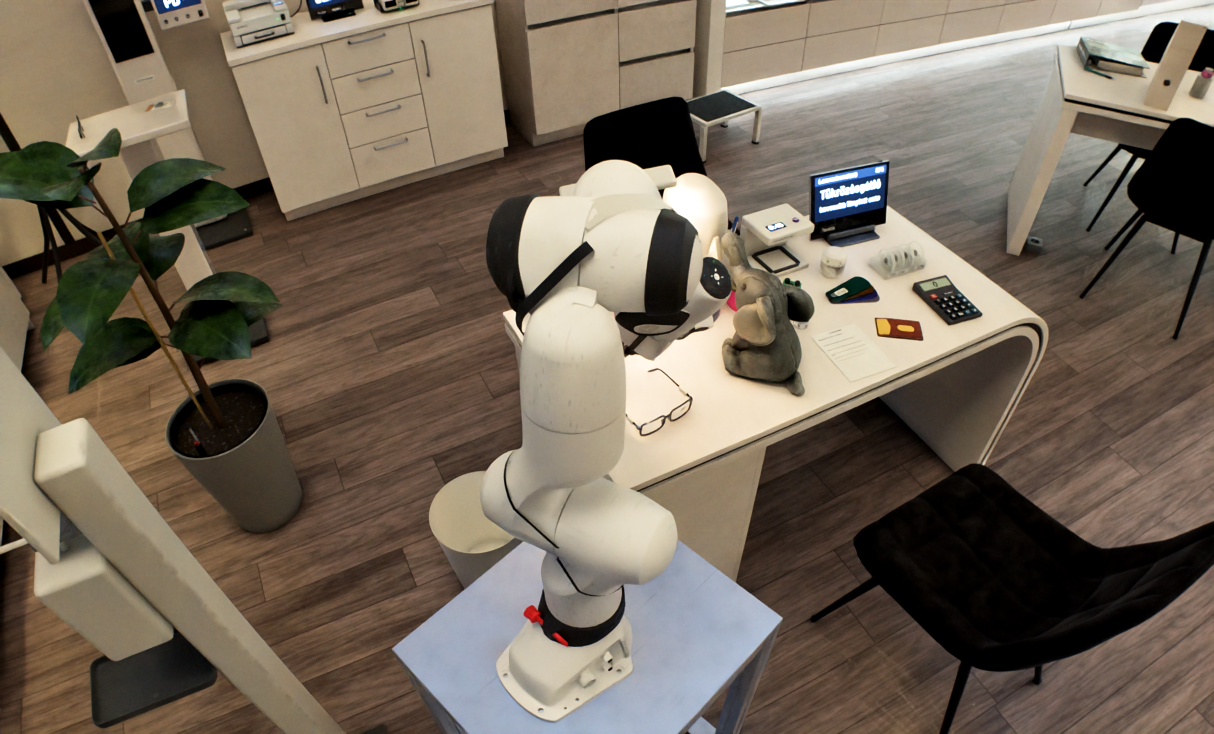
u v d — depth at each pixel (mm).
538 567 1240
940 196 3397
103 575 807
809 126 3921
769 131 3887
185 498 2363
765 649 1191
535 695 1064
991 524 1610
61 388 2778
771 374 1493
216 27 3079
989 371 1996
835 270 1747
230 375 2763
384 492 2344
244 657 1058
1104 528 2101
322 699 1883
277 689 1155
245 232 3427
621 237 677
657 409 1501
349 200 3582
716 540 1731
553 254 689
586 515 841
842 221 1858
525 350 701
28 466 703
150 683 1043
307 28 3019
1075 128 2694
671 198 1468
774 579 2066
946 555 1565
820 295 1725
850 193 1820
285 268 3228
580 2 3341
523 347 707
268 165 3215
